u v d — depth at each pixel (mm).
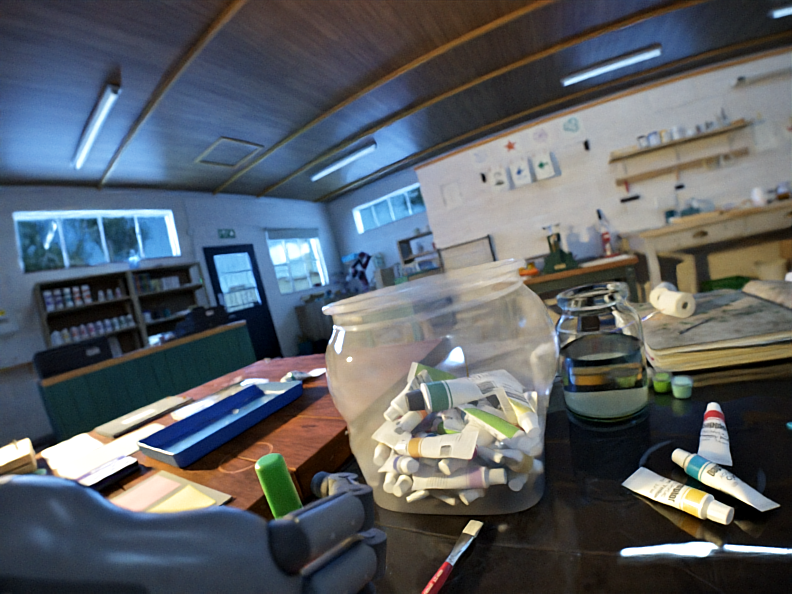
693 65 3094
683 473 210
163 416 729
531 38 2467
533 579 177
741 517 150
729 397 270
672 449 241
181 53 1779
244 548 78
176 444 507
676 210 2111
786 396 227
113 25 1357
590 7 2063
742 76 1591
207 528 78
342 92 2862
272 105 2762
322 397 612
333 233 6838
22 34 1120
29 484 65
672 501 181
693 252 2101
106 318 2786
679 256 2163
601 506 216
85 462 492
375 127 3803
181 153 3057
